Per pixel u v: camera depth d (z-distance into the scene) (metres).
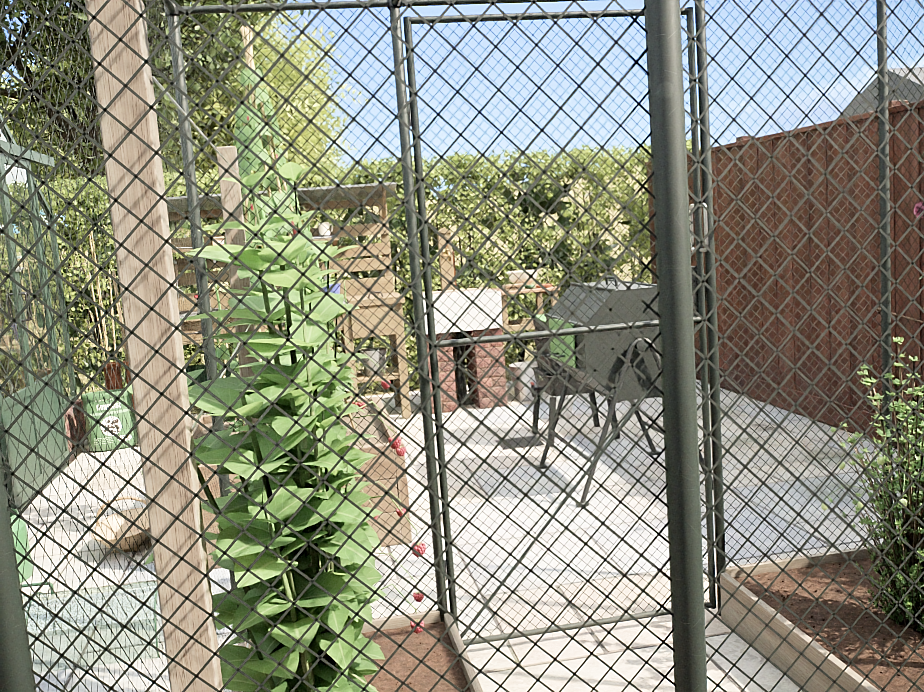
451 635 2.685
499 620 3.112
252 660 1.132
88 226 7.255
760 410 0.874
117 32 0.894
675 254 0.824
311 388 1.084
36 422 5.404
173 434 0.950
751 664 2.680
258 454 1.041
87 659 3.042
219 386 1.173
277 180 4.029
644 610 2.973
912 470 2.438
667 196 0.818
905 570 2.530
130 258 0.922
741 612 2.839
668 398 0.848
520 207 7.888
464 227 7.776
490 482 4.804
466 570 3.592
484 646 2.926
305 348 1.082
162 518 0.959
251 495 1.081
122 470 5.674
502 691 2.636
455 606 2.845
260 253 1.074
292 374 1.124
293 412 1.119
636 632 2.944
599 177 7.980
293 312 1.167
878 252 4.874
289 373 1.107
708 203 2.829
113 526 4.277
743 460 4.856
